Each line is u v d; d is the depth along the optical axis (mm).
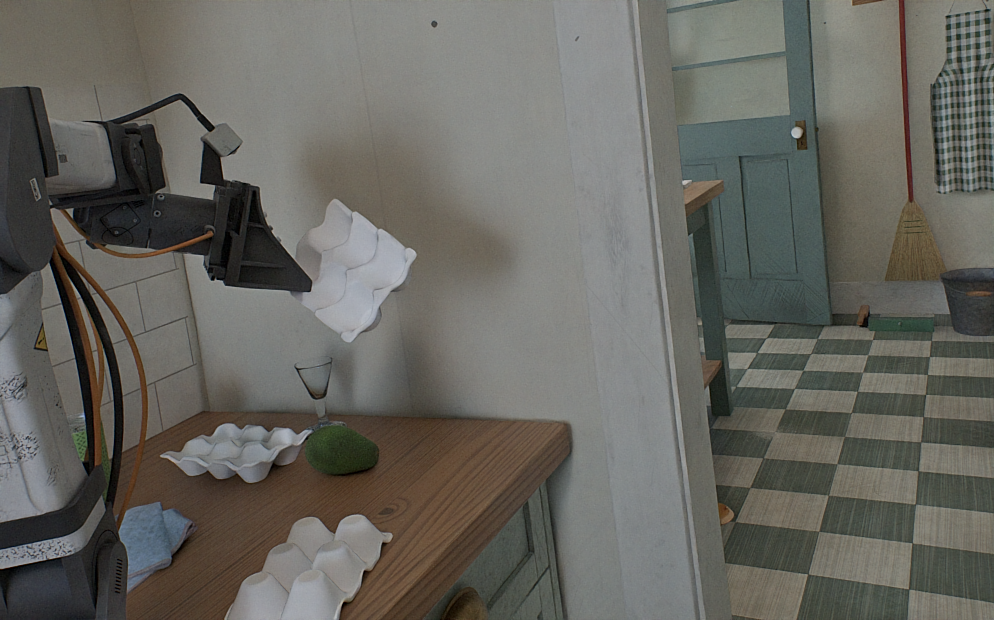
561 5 1122
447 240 1274
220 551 1010
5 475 655
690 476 1200
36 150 657
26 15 1276
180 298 1462
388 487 1104
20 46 1265
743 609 2394
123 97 1388
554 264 1213
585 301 1204
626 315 1164
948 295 4303
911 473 3016
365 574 915
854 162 4664
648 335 1157
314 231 1017
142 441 753
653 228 1139
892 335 4381
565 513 1278
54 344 1273
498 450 1168
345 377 1394
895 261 4606
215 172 945
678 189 1223
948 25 4346
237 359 1476
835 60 4613
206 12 1369
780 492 2974
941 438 3246
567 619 1308
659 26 1177
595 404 1227
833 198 4737
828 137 4691
